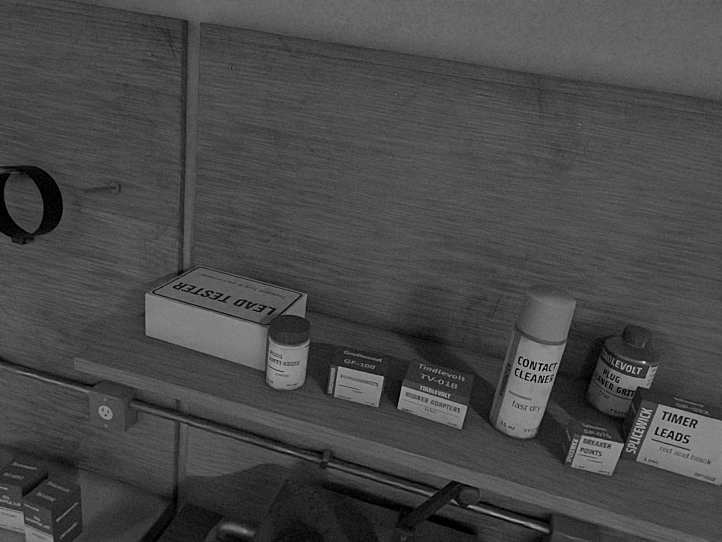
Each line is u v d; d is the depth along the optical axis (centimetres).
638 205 78.1
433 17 78.7
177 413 110.3
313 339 87.7
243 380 74.4
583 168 78.3
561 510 62.8
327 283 94.7
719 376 83.2
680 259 79.1
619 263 81.4
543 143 78.5
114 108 93.8
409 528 77.0
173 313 78.6
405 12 79.4
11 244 109.4
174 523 116.4
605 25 73.8
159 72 89.6
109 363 73.6
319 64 82.8
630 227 79.3
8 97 98.4
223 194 94.0
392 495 106.3
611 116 75.3
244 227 95.1
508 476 64.2
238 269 98.2
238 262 97.7
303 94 84.9
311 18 82.9
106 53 90.9
